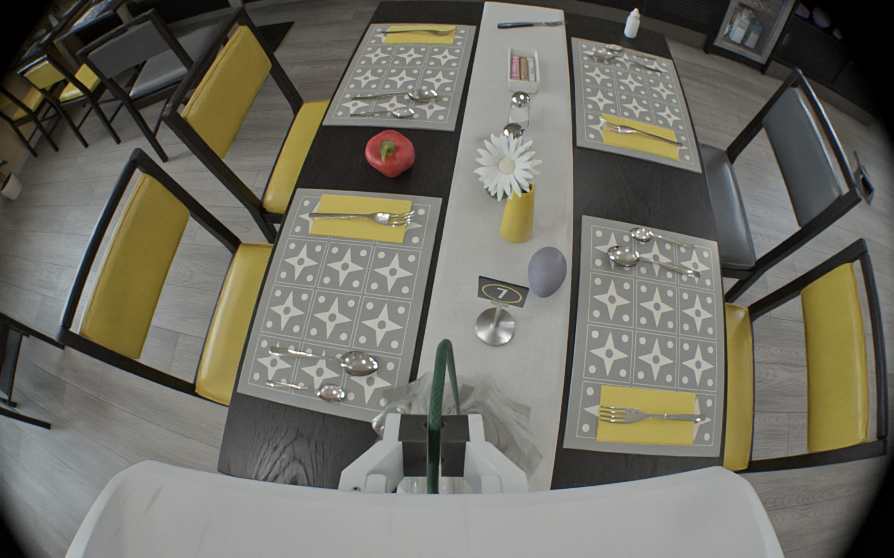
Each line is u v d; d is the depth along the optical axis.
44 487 1.273
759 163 1.620
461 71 0.859
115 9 1.442
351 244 0.719
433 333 0.657
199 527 0.089
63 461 1.325
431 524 0.099
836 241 1.440
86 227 1.783
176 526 0.088
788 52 1.631
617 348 0.623
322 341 0.661
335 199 0.752
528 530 0.096
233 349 0.977
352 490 0.117
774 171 1.600
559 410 0.601
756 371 1.286
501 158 0.495
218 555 0.083
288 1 2.329
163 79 1.472
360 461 0.130
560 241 0.698
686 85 1.820
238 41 0.932
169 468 0.107
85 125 2.165
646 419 0.577
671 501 0.099
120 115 2.114
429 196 0.748
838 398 0.552
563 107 0.808
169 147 1.905
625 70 0.845
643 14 1.832
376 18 0.977
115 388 1.442
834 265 0.626
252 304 1.018
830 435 0.549
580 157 0.760
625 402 0.590
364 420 0.614
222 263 1.605
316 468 0.596
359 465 0.128
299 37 2.138
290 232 0.738
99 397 1.431
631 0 1.788
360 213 0.736
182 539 0.085
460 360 0.640
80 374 1.475
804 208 0.769
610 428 0.578
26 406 1.430
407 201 0.738
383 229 0.721
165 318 1.538
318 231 0.730
